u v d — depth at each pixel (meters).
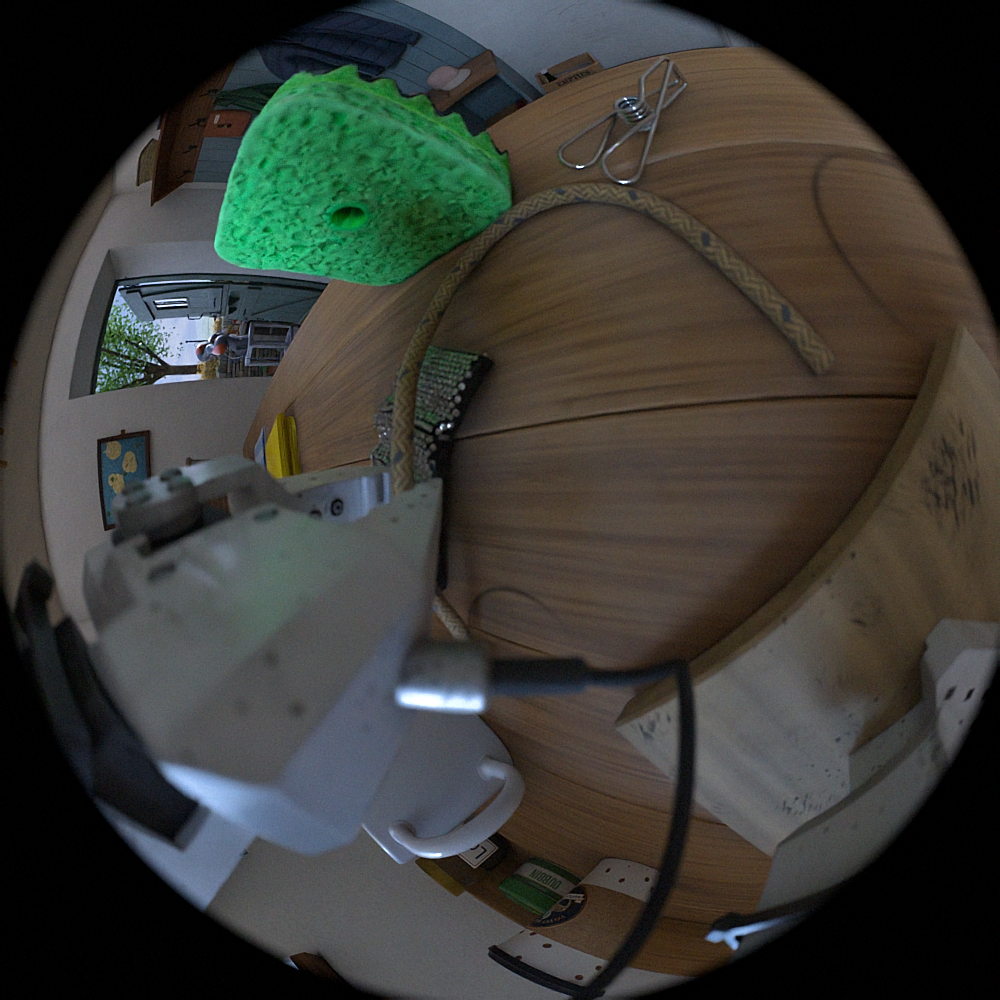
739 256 0.055
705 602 0.078
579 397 0.096
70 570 0.394
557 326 0.096
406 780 0.111
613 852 0.109
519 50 0.387
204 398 1.064
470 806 0.119
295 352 0.296
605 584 0.099
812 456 0.055
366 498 0.093
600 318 0.086
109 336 2.748
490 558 0.131
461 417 0.114
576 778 0.120
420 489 0.088
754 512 0.067
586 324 0.089
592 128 0.058
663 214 0.059
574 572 0.106
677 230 0.060
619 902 0.067
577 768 0.118
